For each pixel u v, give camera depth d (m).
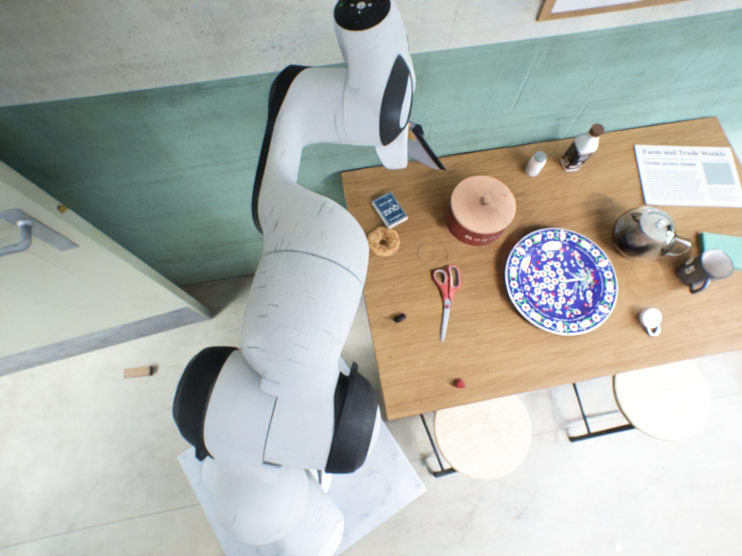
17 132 0.925
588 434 1.651
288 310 0.389
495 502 1.697
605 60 1.056
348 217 0.448
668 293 1.191
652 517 1.695
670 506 1.708
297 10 0.778
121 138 0.998
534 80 1.077
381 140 0.559
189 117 0.976
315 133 0.570
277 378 0.402
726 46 1.095
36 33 0.732
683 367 1.430
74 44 0.761
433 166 0.902
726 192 1.288
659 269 1.213
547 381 1.109
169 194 1.247
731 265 1.122
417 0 0.804
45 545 1.618
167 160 1.103
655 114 1.328
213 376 0.431
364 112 0.532
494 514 1.684
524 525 1.675
